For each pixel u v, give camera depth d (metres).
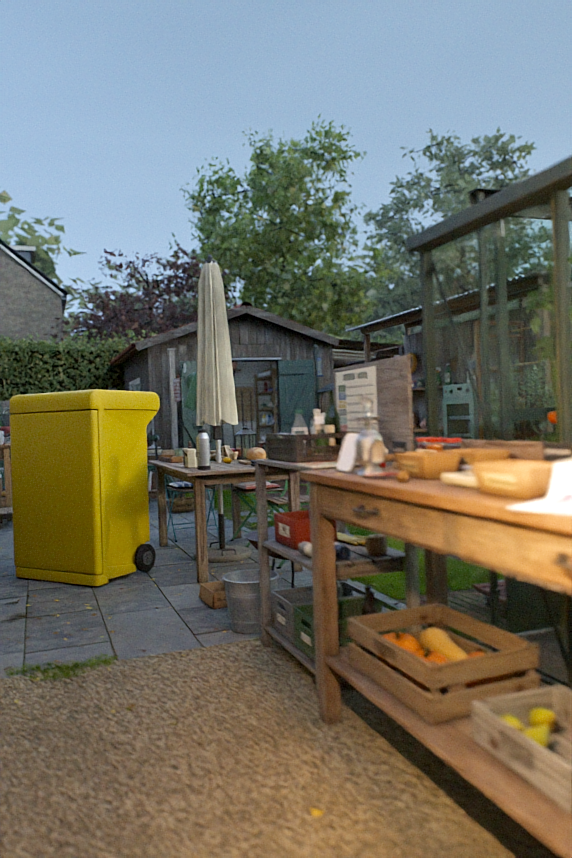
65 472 4.651
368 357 8.730
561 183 1.998
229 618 3.719
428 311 2.755
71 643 3.400
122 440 4.789
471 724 1.829
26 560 4.852
